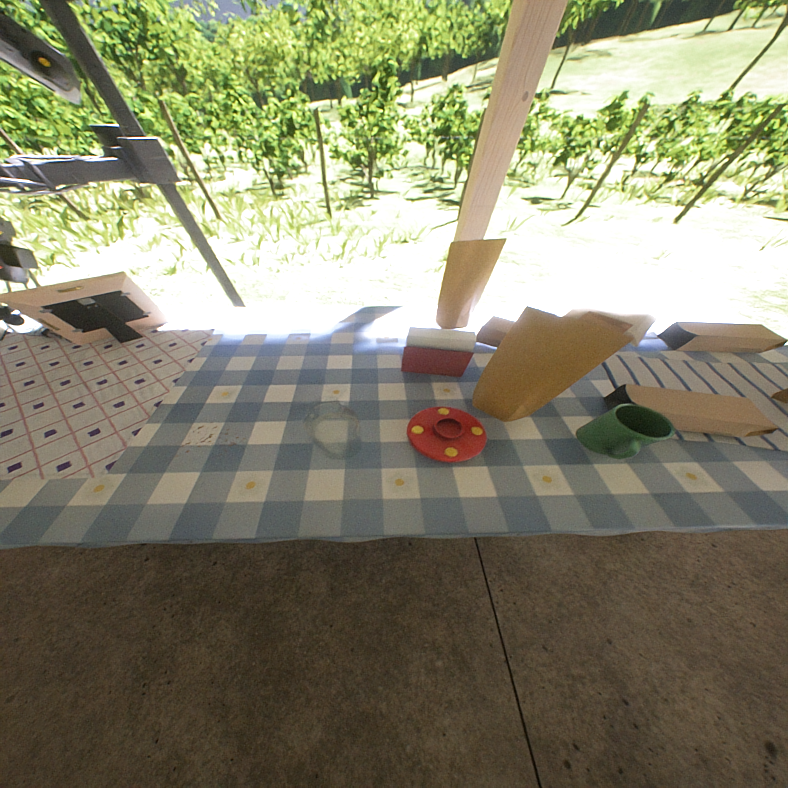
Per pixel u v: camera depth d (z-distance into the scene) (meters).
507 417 0.479
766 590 0.853
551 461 0.432
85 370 0.593
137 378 0.574
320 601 0.834
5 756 0.629
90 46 0.505
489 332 0.626
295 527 0.361
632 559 0.914
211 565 0.903
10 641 0.770
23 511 0.377
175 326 0.723
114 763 0.622
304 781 0.605
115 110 0.570
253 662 0.739
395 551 0.932
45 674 0.723
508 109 0.634
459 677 0.719
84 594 0.847
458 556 0.921
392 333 0.699
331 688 0.705
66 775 0.611
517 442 0.458
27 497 0.391
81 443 0.456
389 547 0.941
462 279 0.592
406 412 0.506
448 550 0.934
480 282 0.612
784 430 0.475
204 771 0.614
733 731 0.654
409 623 0.797
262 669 0.730
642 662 0.739
